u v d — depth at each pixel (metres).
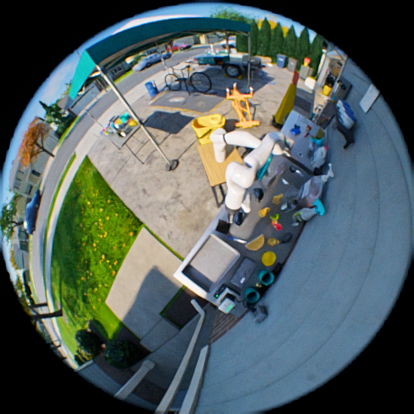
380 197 0.143
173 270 1.659
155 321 1.484
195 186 1.894
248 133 0.587
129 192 2.073
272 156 0.902
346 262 0.240
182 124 2.277
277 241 0.705
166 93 2.876
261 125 2.014
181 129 2.239
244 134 0.590
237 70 2.325
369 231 0.179
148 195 1.986
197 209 1.812
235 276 0.724
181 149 2.101
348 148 0.415
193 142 2.102
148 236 1.822
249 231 0.827
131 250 1.814
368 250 0.158
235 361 0.306
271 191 0.863
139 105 2.967
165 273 1.663
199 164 1.972
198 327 0.945
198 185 1.890
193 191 1.880
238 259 0.742
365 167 0.247
